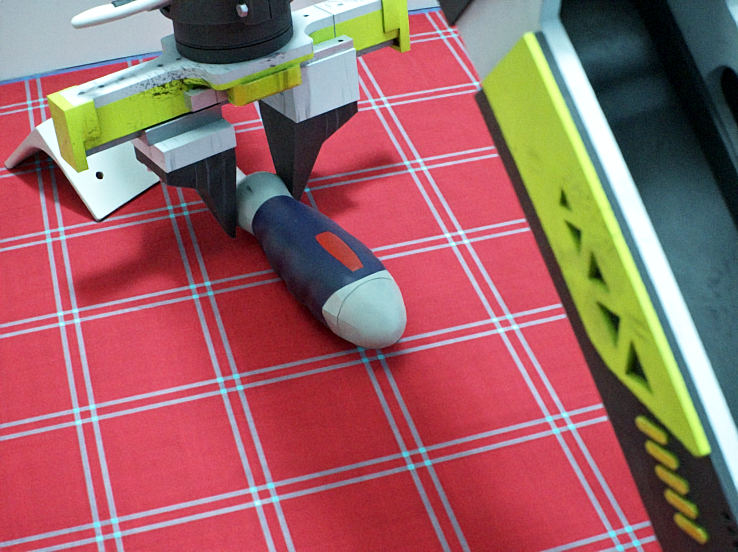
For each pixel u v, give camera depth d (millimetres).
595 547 475
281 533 482
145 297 588
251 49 539
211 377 548
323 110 588
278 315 578
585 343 284
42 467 507
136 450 515
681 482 261
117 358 557
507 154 289
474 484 501
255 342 564
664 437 262
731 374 291
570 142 259
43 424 526
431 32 778
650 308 253
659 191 297
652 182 297
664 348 252
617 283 259
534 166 276
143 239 621
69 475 504
